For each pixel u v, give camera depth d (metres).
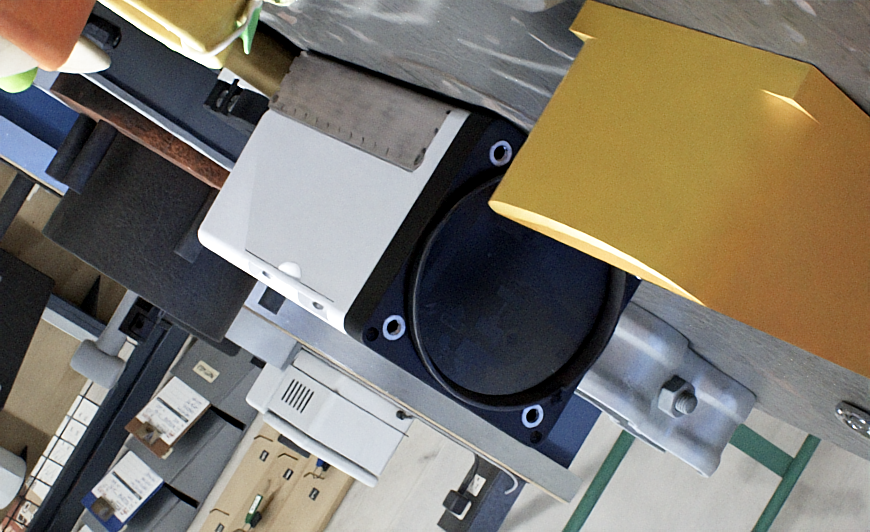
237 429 4.298
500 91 0.625
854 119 0.401
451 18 0.560
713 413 1.016
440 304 0.674
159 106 0.999
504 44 0.552
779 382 0.919
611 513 3.908
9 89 0.678
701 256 0.394
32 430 4.552
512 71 0.583
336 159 0.723
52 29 0.479
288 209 0.731
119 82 0.986
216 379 4.346
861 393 0.794
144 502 4.275
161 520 4.268
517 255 0.683
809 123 0.396
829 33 0.366
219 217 0.764
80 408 5.006
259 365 3.289
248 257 0.735
